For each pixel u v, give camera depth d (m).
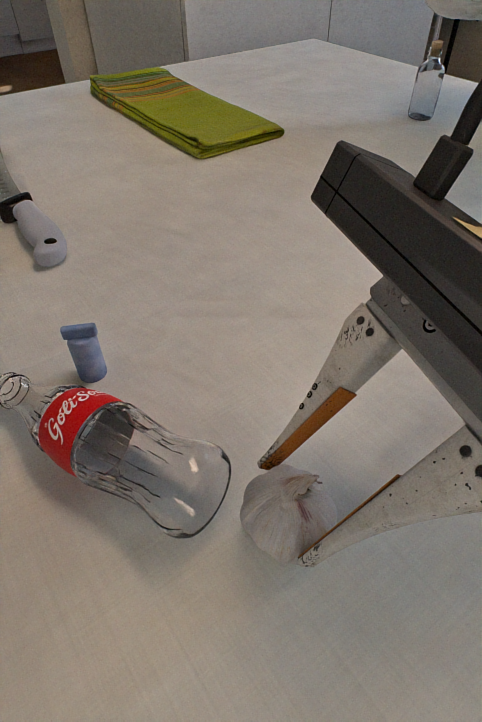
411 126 0.717
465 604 0.242
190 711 0.211
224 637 0.231
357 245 0.171
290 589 0.247
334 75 0.909
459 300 0.132
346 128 0.712
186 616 0.238
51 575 0.253
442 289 0.137
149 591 0.247
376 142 0.673
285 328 0.392
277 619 0.237
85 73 1.493
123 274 0.448
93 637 0.232
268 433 0.317
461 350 0.130
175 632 0.233
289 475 0.248
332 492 0.286
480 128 0.709
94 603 0.243
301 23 1.181
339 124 0.724
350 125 0.721
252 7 1.086
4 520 0.275
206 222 0.516
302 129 0.710
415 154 0.643
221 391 0.344
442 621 0.236
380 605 0.241
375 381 0.350
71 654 0.227
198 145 0.620
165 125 0.669
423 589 0.247
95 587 0.248
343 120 0.736
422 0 1.364
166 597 0.245
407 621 0.236
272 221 0.517
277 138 0.685
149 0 1.096
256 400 0.338
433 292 0.140
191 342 0.381
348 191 0.178
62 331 0.322
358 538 0.214
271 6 1.111
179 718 0.209
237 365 0.362
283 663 0.224
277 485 0.242
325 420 0.255
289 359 0.367
